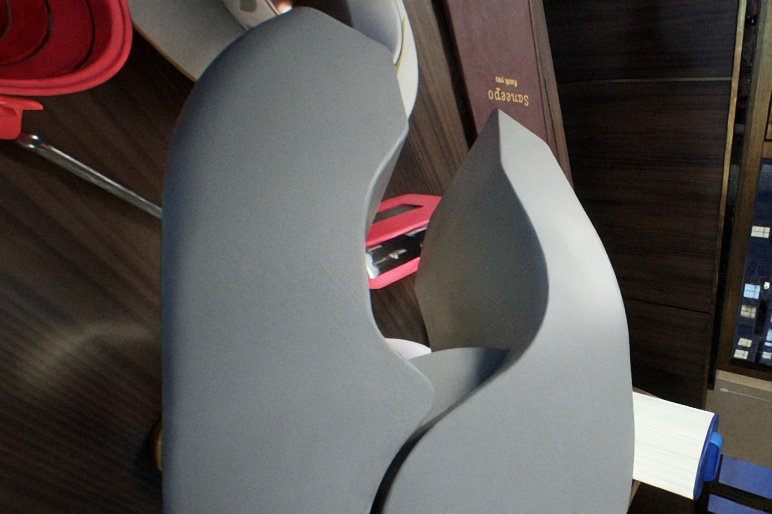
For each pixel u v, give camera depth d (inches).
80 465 7.90
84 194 7.24
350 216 1.99
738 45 29.55
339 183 2.02
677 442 17.64
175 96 8.00
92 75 5.33
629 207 42.32
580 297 3.13
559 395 2.68
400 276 10.36
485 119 15.07
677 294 47.65
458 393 2.62
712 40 30.04
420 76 12.72
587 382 2.92
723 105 32.61
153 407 8.68
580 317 3.05
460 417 2.12
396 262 10.13
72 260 7.28
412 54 11.71
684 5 29.31
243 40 2.05
